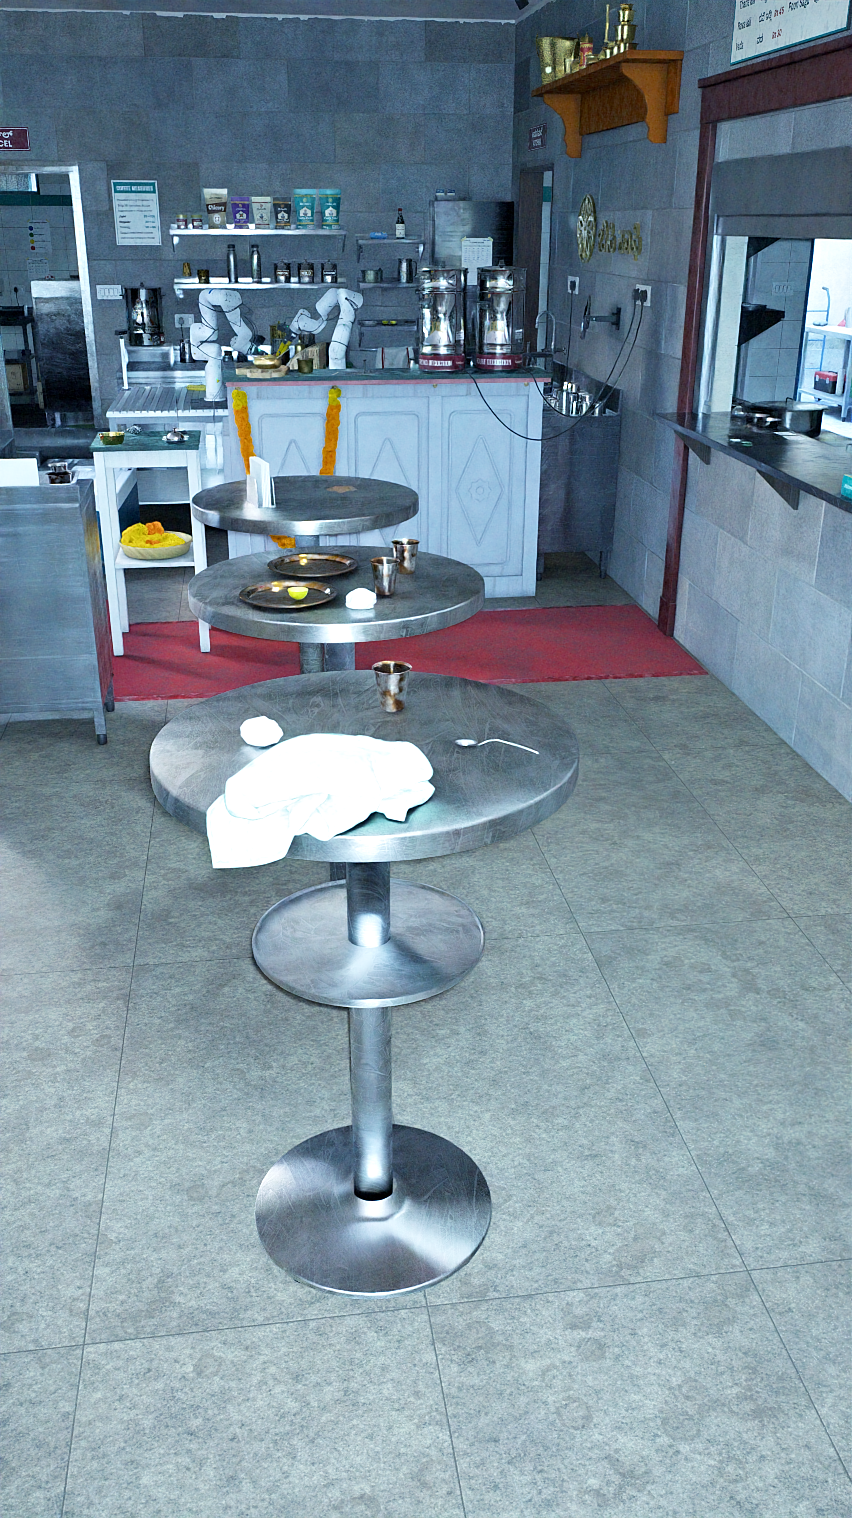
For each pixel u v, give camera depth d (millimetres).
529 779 1903
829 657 4249
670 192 5537
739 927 3424
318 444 5988
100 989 3140
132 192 8328
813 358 14054
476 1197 2441
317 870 3717
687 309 5321
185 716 2140
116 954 3290
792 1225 2409
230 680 5233
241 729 2027
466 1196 2440
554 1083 2803
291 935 2196
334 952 2146
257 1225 2376
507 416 6062
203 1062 2870
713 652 5319
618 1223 2413
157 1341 2156
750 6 4559
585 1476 1927
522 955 3291
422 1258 2294
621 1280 2283
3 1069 2844
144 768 4403
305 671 4039
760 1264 2319
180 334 8738
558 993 3130
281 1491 1903
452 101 8398
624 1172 2542
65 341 9866
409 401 5968
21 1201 2463
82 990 3136
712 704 5000
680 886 3634
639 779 4328
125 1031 2978
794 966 3246
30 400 13065
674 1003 3091
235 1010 3059
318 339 8880
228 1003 3086
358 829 1745
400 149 8469
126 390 7998
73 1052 2903
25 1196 2475
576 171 7014
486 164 8585
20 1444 1975
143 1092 2771
